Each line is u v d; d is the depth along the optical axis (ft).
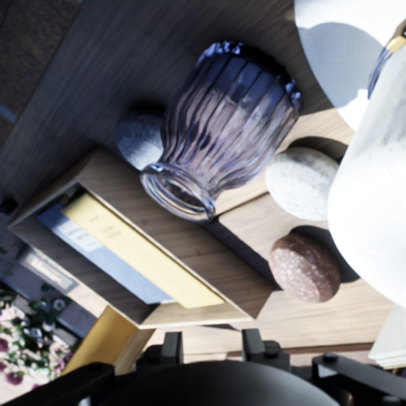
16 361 10.908
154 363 0.808
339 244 1.237
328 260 2.186
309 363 3.054
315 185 1.797
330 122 1.722
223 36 1.676
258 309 2.644
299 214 1.938
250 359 0.843
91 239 3.207
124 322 3.922
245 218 2.373
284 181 1.845
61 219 3.205
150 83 2.012
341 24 1.434
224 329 3.441
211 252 2.604
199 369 0.506
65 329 11.012
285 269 2.228
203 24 1.679
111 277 3.587
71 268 3.514
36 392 0.730
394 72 1.145
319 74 1.590
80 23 1.956
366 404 0.718
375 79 1.280
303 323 2.844
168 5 1.692
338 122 1.705
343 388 0.748
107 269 3.445
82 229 3.161
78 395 0.741
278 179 1.858
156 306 3.595
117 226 2.679
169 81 1.952
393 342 1.957
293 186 1.837
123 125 2.103
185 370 0.509
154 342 4.377
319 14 1.444
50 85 2.350
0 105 9.765
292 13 1.495
